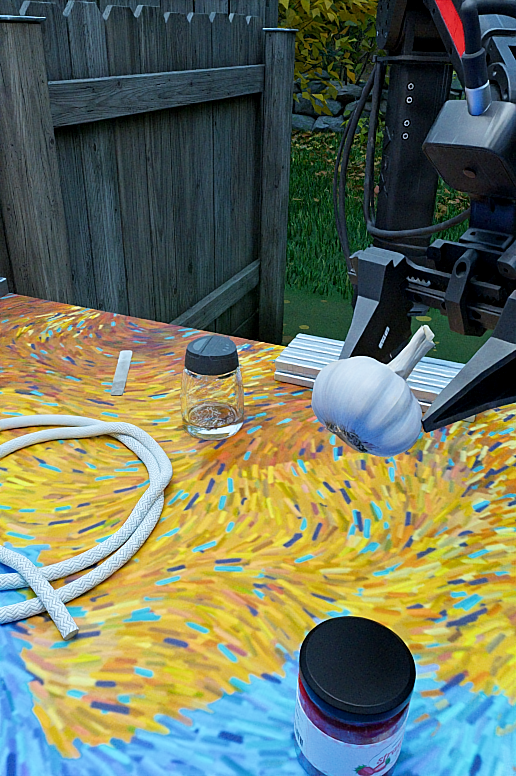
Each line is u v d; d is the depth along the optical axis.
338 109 9.017
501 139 0.301
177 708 0.419
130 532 0.553
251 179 2.584
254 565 0.534
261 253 2.719
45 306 1.023
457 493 0.623
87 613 0.486
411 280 0.401
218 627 0.477
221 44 2.125
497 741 0.404
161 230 2.005
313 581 0.519
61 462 0.655
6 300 1.043
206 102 2.111
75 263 1.638
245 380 0.818
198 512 0.591
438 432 0.719
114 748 0.395
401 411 0.314
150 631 0.473
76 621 0.480
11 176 1.264
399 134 0.635
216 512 0.592
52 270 1.360
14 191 1.278
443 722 0.414
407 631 0.477
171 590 0.508
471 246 0.357
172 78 1.814
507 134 0.301
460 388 0.320
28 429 0.708
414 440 0.320
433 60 0.601
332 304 3.402
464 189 0.352
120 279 1.845
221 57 2.143
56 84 1.388
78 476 0.635
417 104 0.623
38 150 1.250
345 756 0.353
